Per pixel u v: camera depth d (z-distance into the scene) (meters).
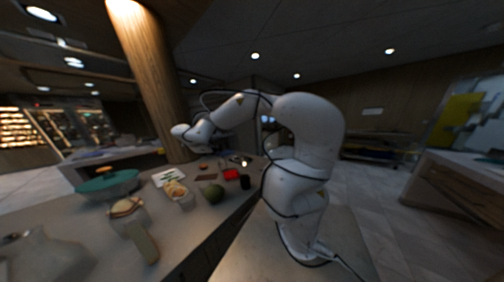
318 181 0.206
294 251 0.325
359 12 0.918
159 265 0.322
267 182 0.225
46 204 0.593
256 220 0.436
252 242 0.360
